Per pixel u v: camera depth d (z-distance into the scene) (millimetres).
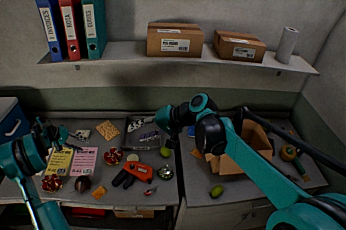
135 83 1242
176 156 1431
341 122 995
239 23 1016
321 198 176
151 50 878
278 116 1499
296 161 1125
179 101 1364
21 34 931
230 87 1315
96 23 756
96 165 1078
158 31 839
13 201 962
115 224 1407
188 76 1238
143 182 1028
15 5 837
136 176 1028
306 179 1066
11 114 971
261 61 950
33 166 382
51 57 880
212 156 1006
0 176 363
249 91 1347
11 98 997
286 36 905
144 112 1366
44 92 1211
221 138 427
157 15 967
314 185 1032
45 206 359
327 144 1095
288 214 163
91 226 1365
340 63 995
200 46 886
